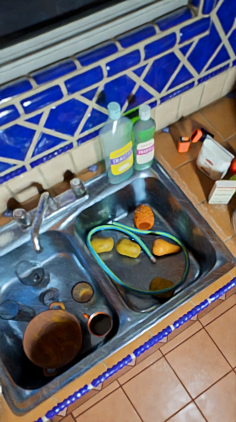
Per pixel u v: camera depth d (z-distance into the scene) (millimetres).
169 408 1570
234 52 866
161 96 833
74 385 722
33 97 593
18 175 741
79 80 620
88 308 941
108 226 1007
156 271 995
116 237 1019
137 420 1540
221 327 1719
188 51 752
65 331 892
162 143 951
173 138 963
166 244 964
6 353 768
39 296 938
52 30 586
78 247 823
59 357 863
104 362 744
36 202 856
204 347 1678
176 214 953
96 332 909
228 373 1649
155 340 768
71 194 846
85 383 726
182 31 682
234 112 1013
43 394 708
